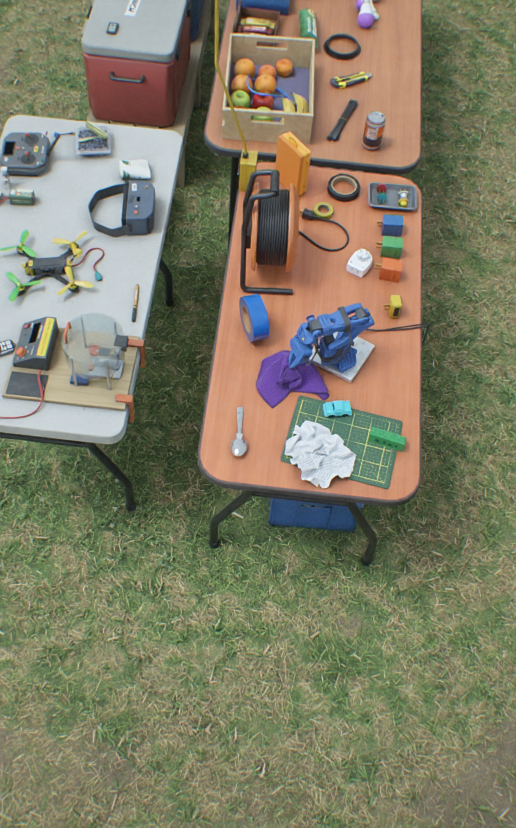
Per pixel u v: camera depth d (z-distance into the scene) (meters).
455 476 3.428
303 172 3.045
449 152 4.345
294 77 3.432
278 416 2.667
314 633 3.100
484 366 3.705
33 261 2.882
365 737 2.929
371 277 2.954
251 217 2.820
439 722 2.963
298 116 3.163
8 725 2.903
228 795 2.822
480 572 3.240
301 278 2.940
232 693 2.984
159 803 2.802
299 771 2.867
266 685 3.002
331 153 3.244
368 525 3.013
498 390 3.629
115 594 3.143
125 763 2.858
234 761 2.875
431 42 4.771
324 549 3.261
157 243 2.992
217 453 2.595
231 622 3.108
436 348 3.742
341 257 2.993
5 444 3.429
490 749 2.910
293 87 3.402
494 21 4.887
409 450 2.625
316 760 2.886
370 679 3.027
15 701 2.942
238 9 3.517
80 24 4.730
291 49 3.402
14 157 3.108
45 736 2.890
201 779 2.843
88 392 2.665
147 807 2.794
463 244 4.044
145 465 3.407
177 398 3.565
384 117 3.172
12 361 2.710
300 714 2.958
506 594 3.201
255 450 2.605
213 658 3.042
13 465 3.384
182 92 4.039
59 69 4.541
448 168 4.289
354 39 3.551
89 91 3.817
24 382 2.670
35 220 3.023
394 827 2.793
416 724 2.957
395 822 2.801
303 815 2.801
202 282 3.871
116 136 3.244
